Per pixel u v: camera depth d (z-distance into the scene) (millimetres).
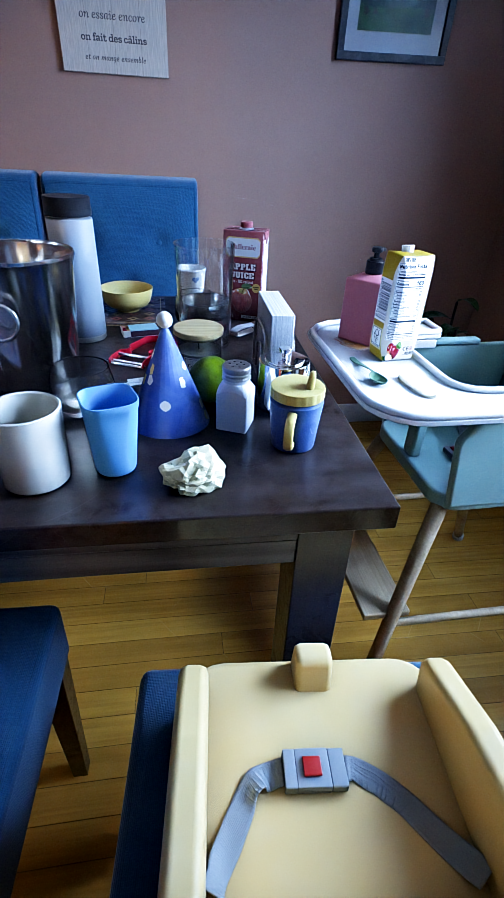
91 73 1511
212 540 602
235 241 1040
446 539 1635
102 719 1089
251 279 1074
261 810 468
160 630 1287
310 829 457
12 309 685
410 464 1038
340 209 1809
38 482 546
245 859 437
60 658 776
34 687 667
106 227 1427
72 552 582
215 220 1772
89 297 923
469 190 1835
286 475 611
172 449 651
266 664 598
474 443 861
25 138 1575
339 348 986
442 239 1918
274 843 447
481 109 1701
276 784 485
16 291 673
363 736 529
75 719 893
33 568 592
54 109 1545
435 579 1481
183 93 1565
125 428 555
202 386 726
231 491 579
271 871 431
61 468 561
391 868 437
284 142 1672
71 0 1409
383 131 1695
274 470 620
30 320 703
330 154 1709
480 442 862
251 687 570
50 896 842
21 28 1439
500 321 1922
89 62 1484
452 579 1484
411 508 1767
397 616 1024
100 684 1156
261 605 1369
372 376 858
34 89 1514
